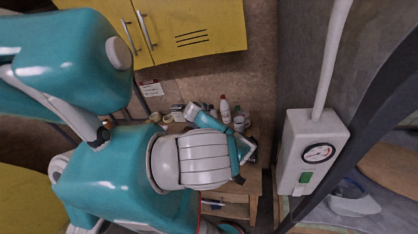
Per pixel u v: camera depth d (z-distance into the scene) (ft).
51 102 0.409
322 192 0.903
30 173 3.090
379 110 0.438
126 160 0.532
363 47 0.486
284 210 2.979
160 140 0.677
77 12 0.409
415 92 0.380
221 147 0.643
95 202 0.505
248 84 2.929
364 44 0.480
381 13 0.425
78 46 0.353
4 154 3.577
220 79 2.997
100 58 0.427
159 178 0.599
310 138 0.642
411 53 0.359
